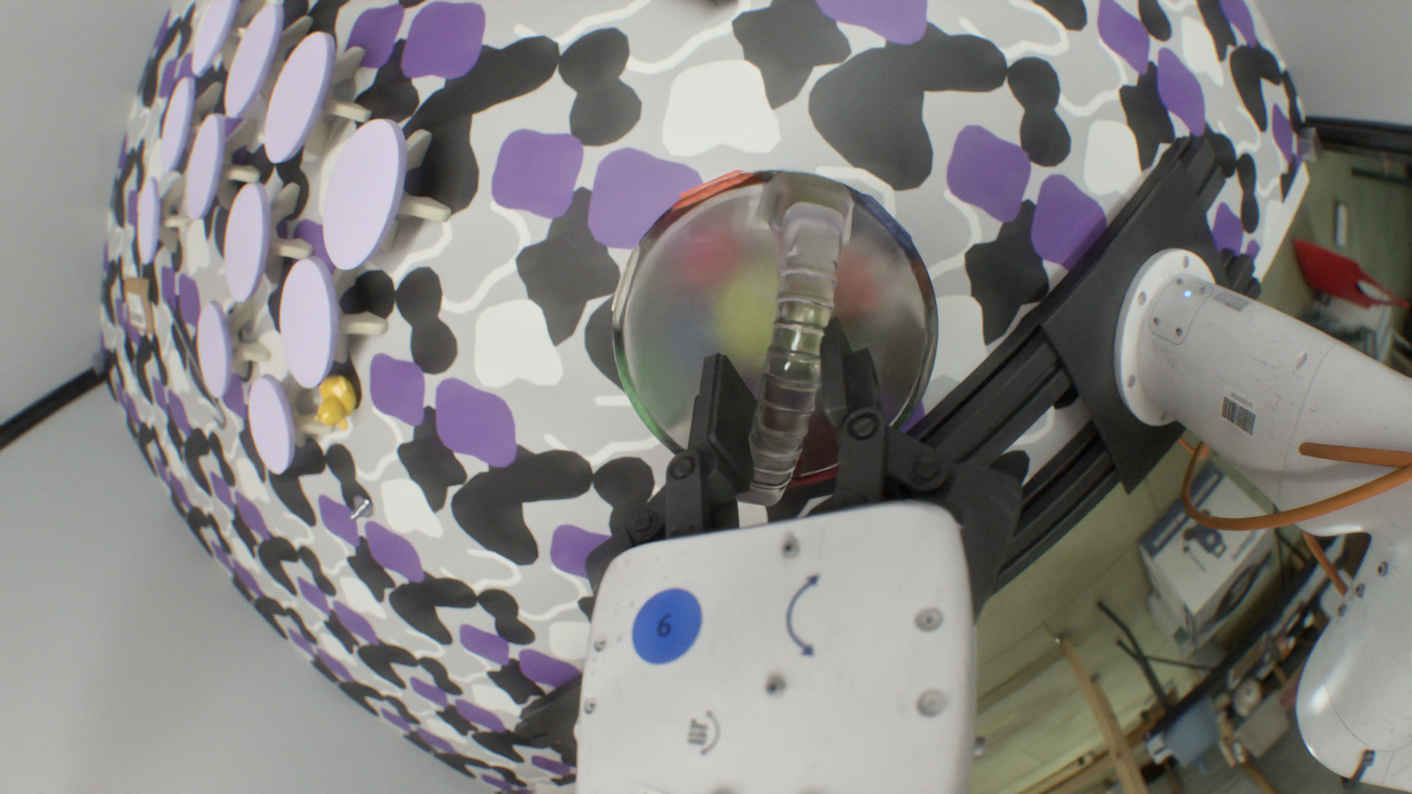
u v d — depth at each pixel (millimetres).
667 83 262
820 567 109
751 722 90
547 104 268
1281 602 695
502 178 287
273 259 296
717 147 275
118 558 315
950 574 95
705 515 149
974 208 275
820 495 356
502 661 463
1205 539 1122
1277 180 205
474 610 434
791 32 244
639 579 132
